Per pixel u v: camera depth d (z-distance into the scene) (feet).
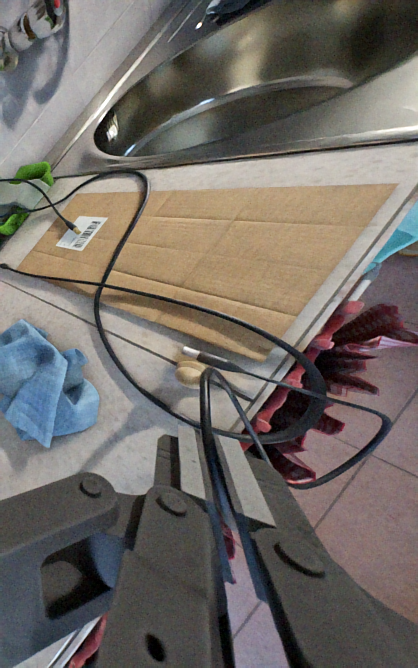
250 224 0.653
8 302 1.118
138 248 0.828
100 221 1.005
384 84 0.648
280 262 0.572
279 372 0.492
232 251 0.646
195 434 0.253
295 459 0.526
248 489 0.180
